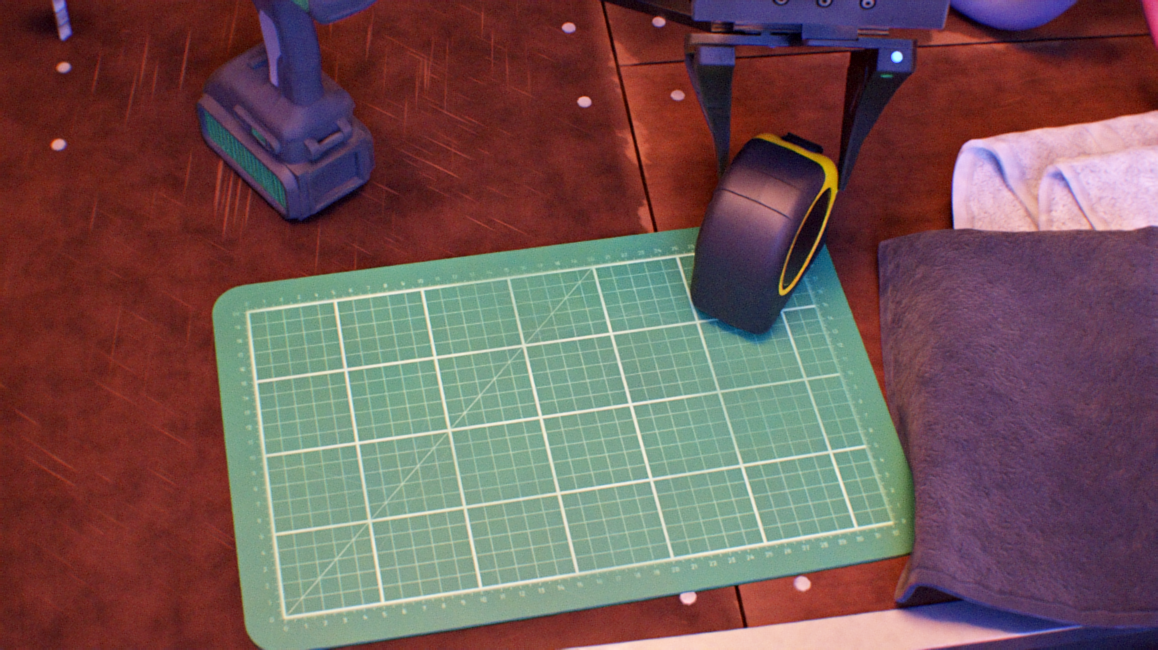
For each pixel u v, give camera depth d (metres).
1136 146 1.081
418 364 1.002
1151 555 0.898
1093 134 1.079
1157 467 0.909
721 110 0.970
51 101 1.122
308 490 0.946
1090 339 0.960
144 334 1.009
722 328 1.028
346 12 0.907
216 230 1.060
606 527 0.940
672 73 1.162
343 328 1.015
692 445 0.976
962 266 1.009
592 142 1.120
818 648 0.902
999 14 1.217
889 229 1.086
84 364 0.993
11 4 1.179
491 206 1.082
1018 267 0.999
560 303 1.034
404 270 1.044
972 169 1.075
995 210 1.064
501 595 0.912
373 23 1.180
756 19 0.870
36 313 1.014
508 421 0.980
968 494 0.926
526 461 0.964
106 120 1.113
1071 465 0.936
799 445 0.979
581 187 1.095
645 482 0.959
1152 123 1.088
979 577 0.901
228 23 1.174
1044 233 0.998
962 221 1.067
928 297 1.006
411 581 0.914
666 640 0.901
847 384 1.007
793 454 0.975
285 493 0.944
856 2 0.860
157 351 1.002
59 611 0.894
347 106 1.037
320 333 1.012
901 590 0.913
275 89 1.029
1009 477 0.933
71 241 1.050
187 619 0.896
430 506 0.943
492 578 0.918
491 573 0.920
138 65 1.146
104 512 0.933
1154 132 1.085
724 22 0.989
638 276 1.049
